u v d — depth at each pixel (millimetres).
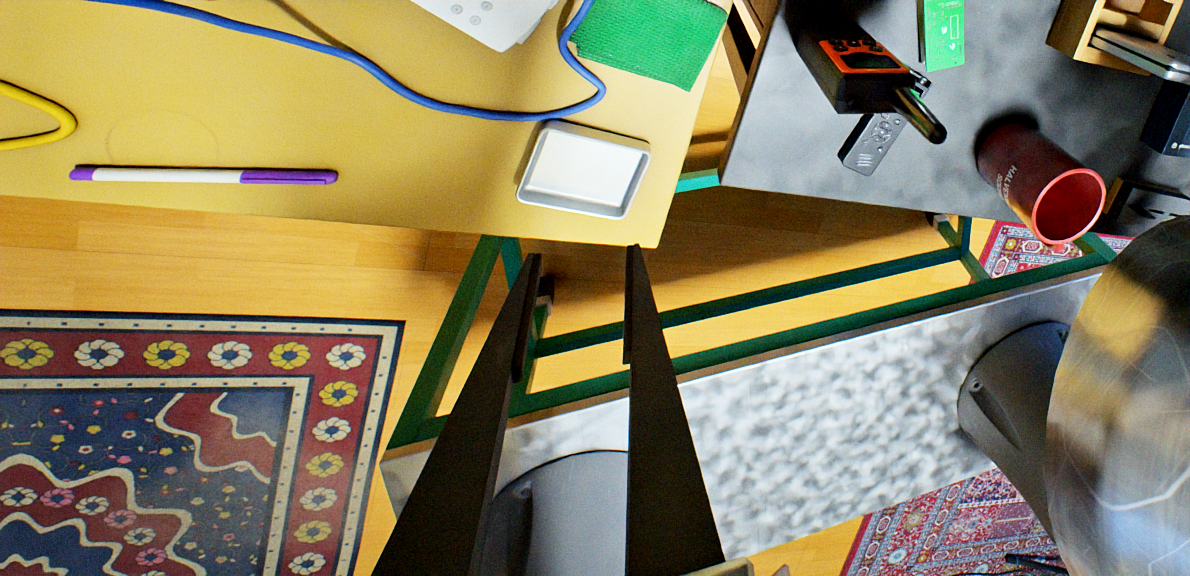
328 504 1276
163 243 1033
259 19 362
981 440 799
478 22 368
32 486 1082
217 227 1051
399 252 1164
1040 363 787
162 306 1063
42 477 1083
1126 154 626
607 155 453
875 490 838
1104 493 147
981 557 2135
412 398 656
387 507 1328
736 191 1359
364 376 1213
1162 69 438
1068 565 162
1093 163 615
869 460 814
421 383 674
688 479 115
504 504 626
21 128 343
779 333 746
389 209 420
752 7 1037
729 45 729
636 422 122
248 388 1148
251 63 368
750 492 761
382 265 1161
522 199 429
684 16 433
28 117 342
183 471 1158
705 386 685
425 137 413
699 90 465
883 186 539
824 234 1476
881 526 1899
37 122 344
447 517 102
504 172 437
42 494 1091
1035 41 542
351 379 1206
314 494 1259
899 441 822
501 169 436
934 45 490
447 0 359
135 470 1130
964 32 515
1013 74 546
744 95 480
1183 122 591
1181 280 164
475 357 1283
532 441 634
